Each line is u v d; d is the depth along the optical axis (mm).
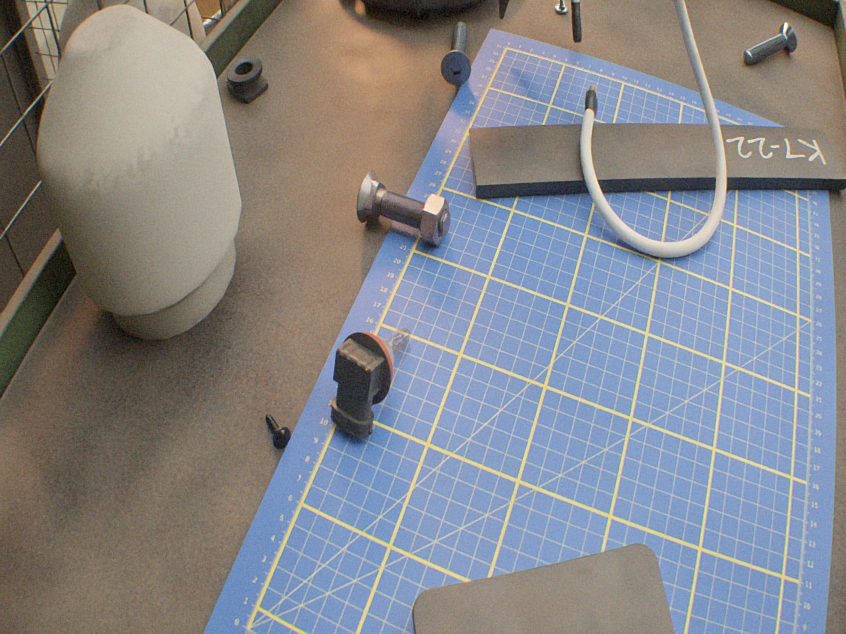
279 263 429
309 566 322
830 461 342
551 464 350
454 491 343
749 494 335
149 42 317
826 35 593
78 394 377
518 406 368
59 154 306
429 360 385
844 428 357
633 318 398
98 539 328
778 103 522
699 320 397
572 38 561
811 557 313
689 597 308
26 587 310
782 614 299
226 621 306
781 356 381
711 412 363
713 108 431
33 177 1215
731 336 390
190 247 359
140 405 374
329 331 400
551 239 432
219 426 367
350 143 488
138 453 357
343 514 336
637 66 540
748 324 395
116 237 329
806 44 579
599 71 530
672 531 327
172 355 392
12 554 320
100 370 387
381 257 425
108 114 304
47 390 378
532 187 447
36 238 1263
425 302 406
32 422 366
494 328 396
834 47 581
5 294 1201
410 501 340
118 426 366
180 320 394
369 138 491
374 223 445
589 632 292
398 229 438
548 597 302
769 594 305
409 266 421
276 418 370
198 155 340
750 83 535
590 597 301
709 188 455
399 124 499
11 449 355
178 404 374
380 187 433
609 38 562
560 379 377
